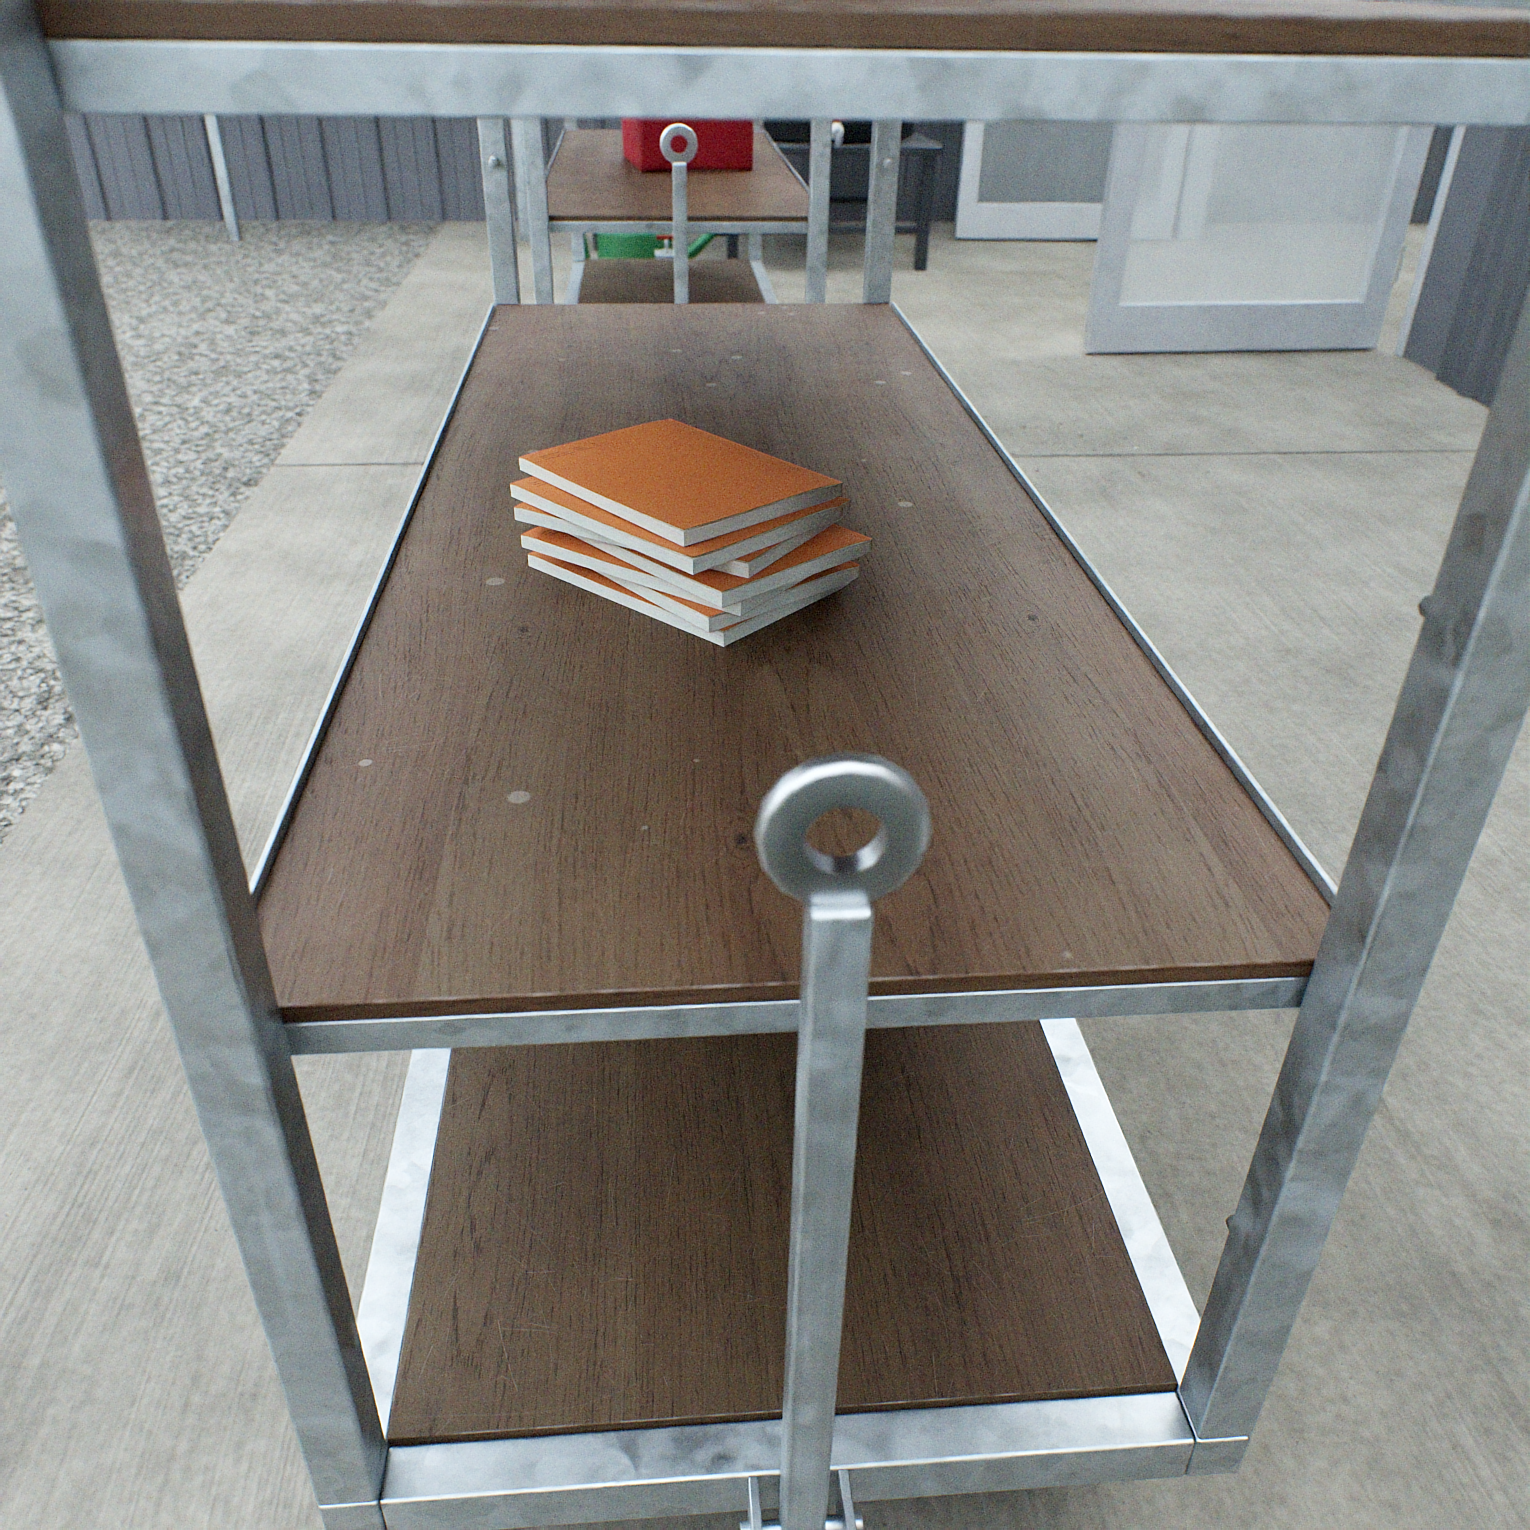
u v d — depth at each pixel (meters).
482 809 0.730
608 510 0.927
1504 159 3.267
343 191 5.376
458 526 1.091
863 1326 0.840
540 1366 0.813
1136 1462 0.790
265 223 5.361
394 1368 0.816
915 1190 0.934
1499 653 0.500
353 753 0.779
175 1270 1.102
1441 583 0.514
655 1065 1.035
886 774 0.473
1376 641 2.176
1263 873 0.690
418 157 5.332
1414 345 3.727
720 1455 0.772
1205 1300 1.093
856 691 0.855
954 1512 0.940
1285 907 0.665
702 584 0.882
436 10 0.391
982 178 5.165
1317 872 0.680
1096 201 5.232
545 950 0.627
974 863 0.694
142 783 0.480
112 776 0.478
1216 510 2.691
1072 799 0.748
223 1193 0.600
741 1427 0.787
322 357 3.599
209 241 5.010
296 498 2.666
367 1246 1.125
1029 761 0.783
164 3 0.384
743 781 0.759
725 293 3.439
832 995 0.519
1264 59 0.417
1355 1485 0.961
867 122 4.502
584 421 1.344
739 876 0.680
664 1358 0.819
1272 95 0.423
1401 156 3.549
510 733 0.802
